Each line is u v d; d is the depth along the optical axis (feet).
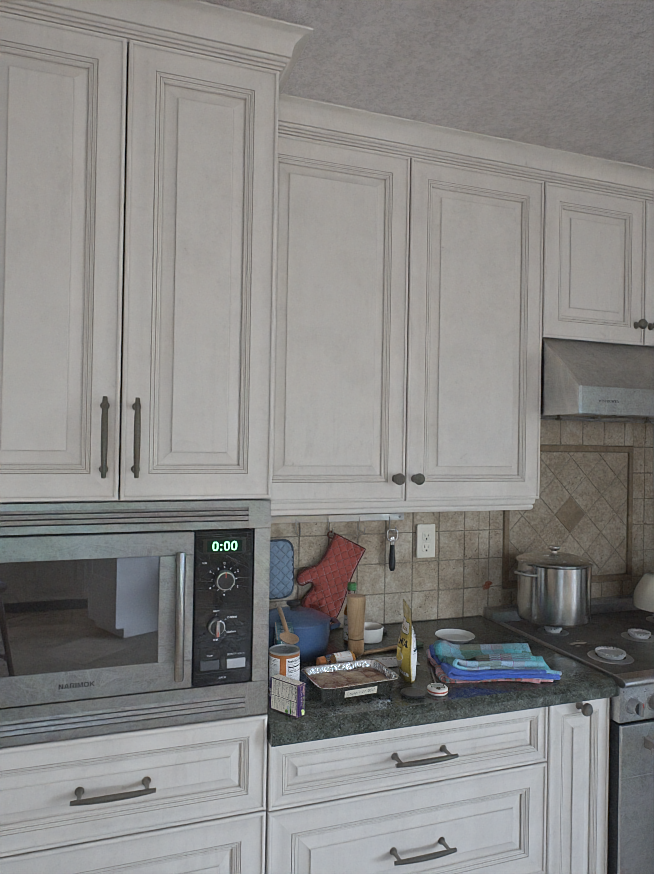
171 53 4.396
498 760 5.261
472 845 5.172
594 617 7.674
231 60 4.574
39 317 4.114
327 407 5.737
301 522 6.794
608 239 6.787
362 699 5.062
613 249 6.809
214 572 4.475
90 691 4.204
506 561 7.643
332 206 5.755
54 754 4.149
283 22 4.513
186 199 4.424
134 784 4.305
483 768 5.212
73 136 4.196
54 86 4.145
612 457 8.197
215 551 4.474
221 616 4.491
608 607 7.922
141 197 4.333
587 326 6.694
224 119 4.512
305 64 5.044
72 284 4.196
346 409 5.797
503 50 4.820
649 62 4.939
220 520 4.556
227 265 4.518
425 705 4.988
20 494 4.083
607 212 6.791
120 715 4.274
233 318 4.553
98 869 4.227
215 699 4.482
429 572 7.325
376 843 4.892
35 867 4.111
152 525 4.349
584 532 8.050
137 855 4.312
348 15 4.453
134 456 4.165
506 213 6.365
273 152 4.634
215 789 4.521
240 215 4.582
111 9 4.241
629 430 8.291
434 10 4.386
